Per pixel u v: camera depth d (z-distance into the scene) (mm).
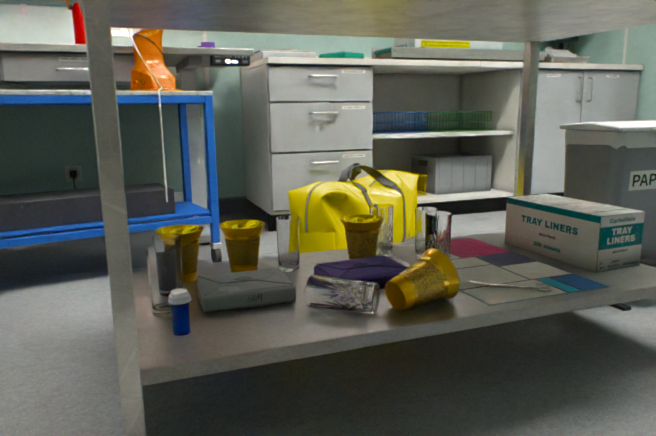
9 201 1974
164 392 1262
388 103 3614
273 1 1103
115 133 847
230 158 3337
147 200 2189
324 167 2879
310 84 2772
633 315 1691
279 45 3317
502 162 3431
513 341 1514
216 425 1127
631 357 1409
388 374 1335
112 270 882
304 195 2158
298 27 1455
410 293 1168
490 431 1094
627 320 1652
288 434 1093
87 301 1877
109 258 877
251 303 1222
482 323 1176
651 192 1756
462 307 1211
